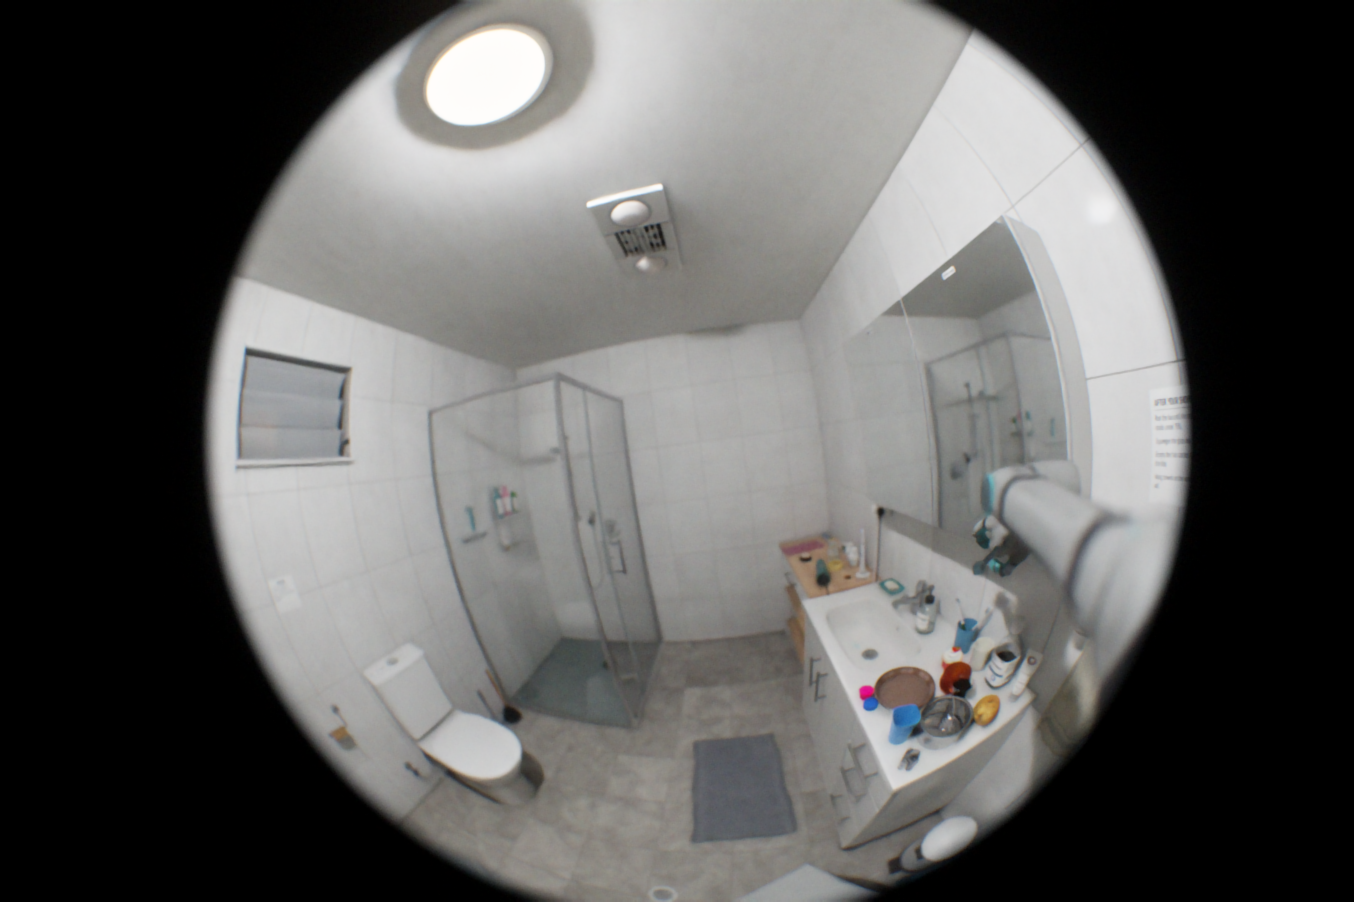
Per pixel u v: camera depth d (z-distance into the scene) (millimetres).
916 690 454
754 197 821
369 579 683
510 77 191
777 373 2080
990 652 385
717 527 2094
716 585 2088
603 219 815
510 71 175
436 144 287
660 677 1654
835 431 1754
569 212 764
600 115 419
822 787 596
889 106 336
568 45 181
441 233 611
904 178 568
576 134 461
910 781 196
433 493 1250
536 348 1891
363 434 812
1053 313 224
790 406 2070
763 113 457
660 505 2125
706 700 1391
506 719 1036
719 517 2094
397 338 1020
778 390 2078
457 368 1538
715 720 1207
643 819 518
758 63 291
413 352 1151
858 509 1506
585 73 277
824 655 829
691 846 363
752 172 697
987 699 257
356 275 514
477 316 1238
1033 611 315
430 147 283
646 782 760
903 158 517
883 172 617
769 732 1050
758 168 678
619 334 1968
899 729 317
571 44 180
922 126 357
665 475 2125
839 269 1258
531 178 565
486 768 431
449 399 1461
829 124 465
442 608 1082
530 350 1898
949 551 727
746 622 2066
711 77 341
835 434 1760
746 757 894
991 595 492
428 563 1093
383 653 580
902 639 750
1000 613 436
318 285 383
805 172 683
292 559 283
